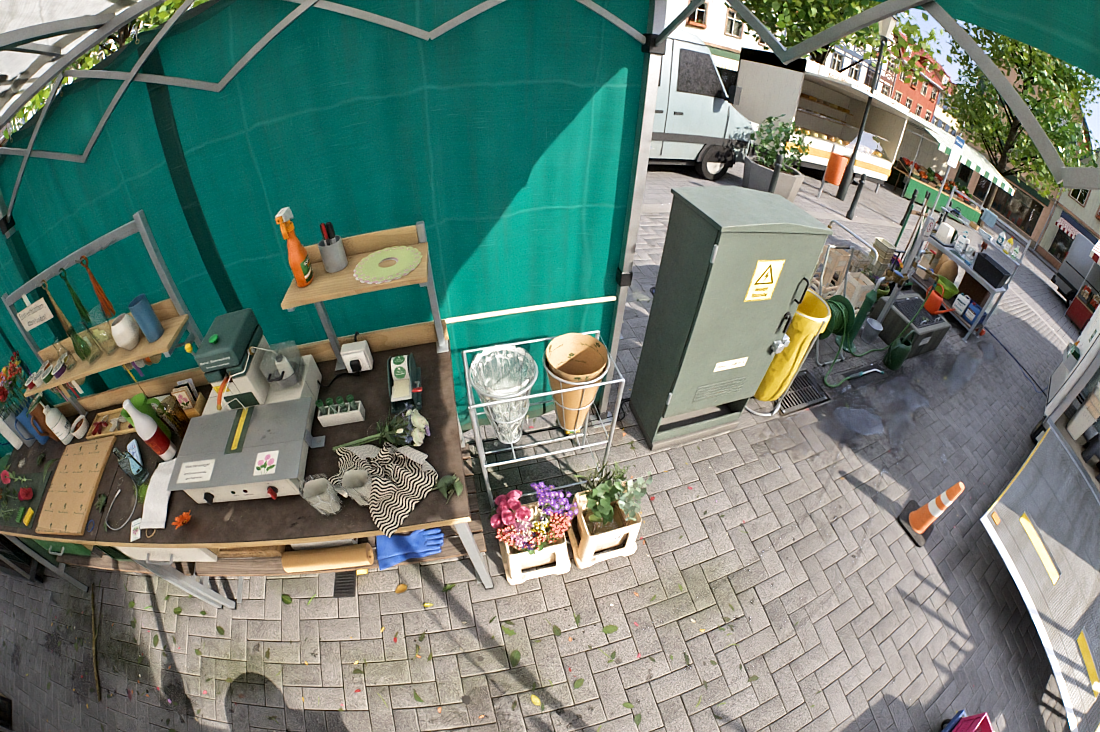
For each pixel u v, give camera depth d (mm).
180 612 1183
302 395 1063
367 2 768
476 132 1151
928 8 256
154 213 874
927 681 1054
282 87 842
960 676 995
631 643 1446
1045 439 1485
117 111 565
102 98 492
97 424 937
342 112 983
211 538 788
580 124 1244
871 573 1578
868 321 3043
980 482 1904
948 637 1190
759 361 1884
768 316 1655
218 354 840
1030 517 1230
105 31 329
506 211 1382
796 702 1168
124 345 780
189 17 558
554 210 1455
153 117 675
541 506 1463
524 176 1327
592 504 1383
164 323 919
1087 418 1258
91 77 400
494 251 1478
